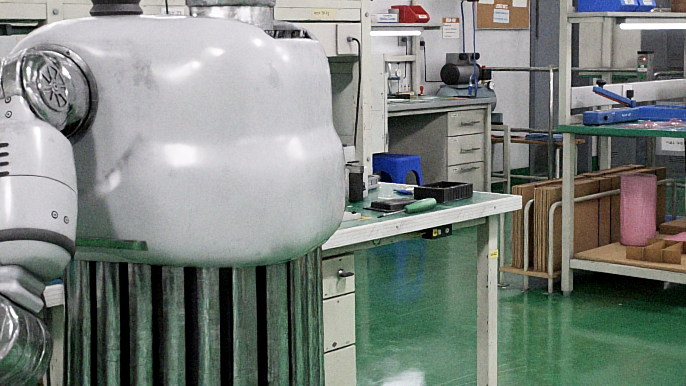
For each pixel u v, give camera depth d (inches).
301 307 55.53
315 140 55.05
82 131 52.89
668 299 206.72
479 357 118.15
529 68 329.30
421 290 216.85
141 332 54.37
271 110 51.27
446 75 323.19
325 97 57.31
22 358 45.00
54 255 46.51
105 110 52.50
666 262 200.72
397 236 105.43
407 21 308.65
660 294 210.78
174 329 53.89
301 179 52.26
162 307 54.85
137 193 51.96
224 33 51.08
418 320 193.79
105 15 56.50
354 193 111.90
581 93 208.69
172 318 53.84
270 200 51.06
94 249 54.03
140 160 51.78
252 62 50.78
